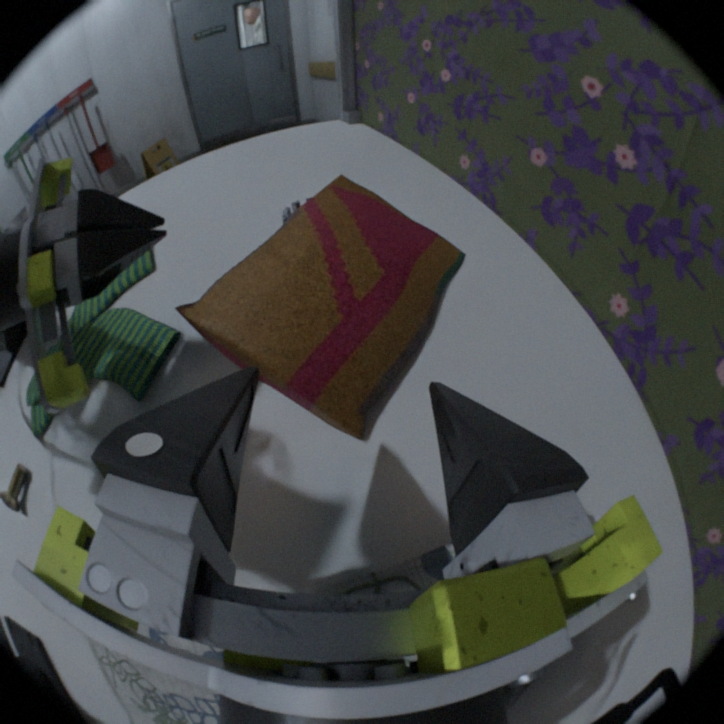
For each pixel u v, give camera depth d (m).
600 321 0.192
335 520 0.140
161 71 1.109
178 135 1.809
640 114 0.063
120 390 0.178
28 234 0.061
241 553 0.130
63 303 0.095
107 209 0.101
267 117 2.059
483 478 0.065
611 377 0.174
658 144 0.066
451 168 0.299
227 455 0.064
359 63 0.325
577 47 0.062
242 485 0.149
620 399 0.164
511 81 0.143
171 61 1.068
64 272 0.084
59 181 0.081
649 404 0.154
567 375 0.176
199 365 0.187
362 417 0.157
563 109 0.121
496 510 0.056
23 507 0.115
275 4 0.912
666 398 0.134
